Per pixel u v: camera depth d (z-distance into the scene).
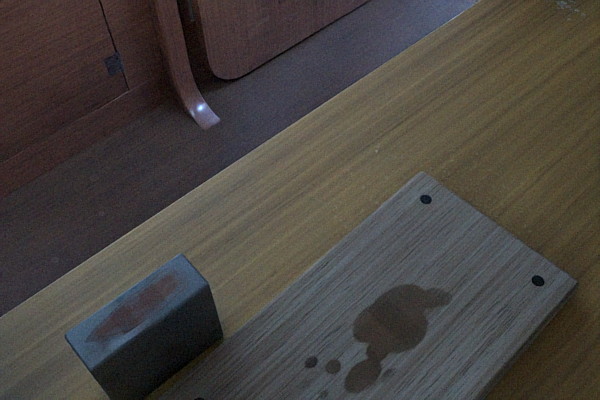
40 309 0.429
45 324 0.423
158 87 1.699
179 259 0.370
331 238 0.460
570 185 0.486
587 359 0.406
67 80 1.488
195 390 0.376
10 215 1.541
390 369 0.383
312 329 0.398
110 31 1.487
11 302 1.407
